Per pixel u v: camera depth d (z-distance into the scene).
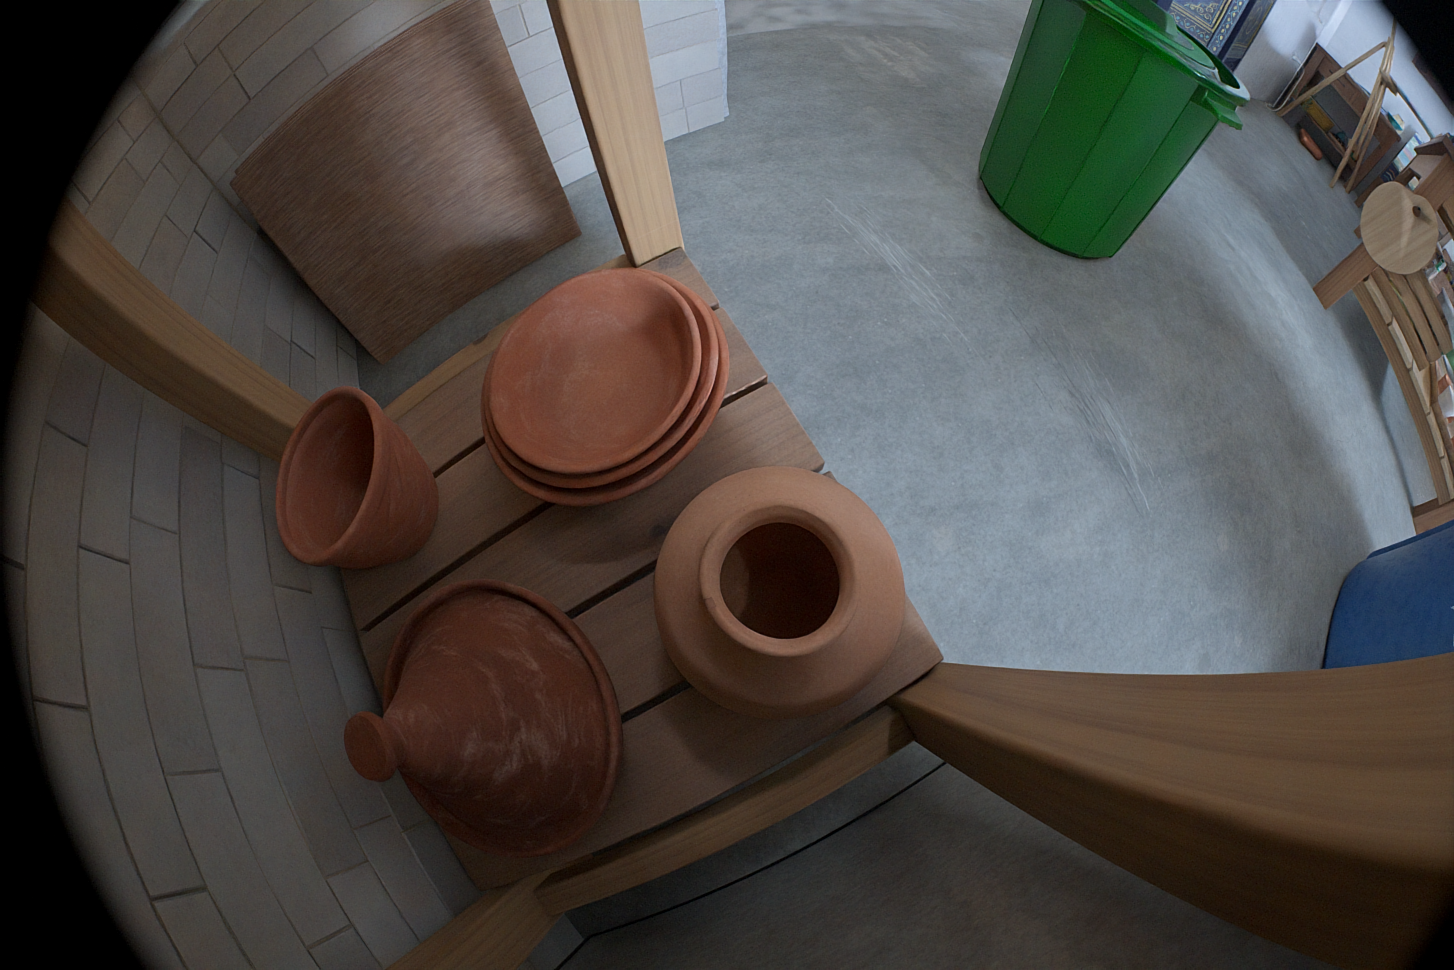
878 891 0.280
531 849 0.274
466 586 0.315
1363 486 0.588
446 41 0.295
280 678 0.256
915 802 0.424
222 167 0.214
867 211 0.657
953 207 0.667
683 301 0.340
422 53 0.289
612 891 0.325
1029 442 0.577
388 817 0.298
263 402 0.265
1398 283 0.434
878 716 0.387
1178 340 0.629
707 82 0.616
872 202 0.663
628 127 0.293
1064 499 0.561
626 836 0.322
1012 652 0.519
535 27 0.385
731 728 0.345
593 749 0.294
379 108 0.310
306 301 0.467
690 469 0.388
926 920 0.211
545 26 0.392
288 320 0.414
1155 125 0.362
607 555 0.372
